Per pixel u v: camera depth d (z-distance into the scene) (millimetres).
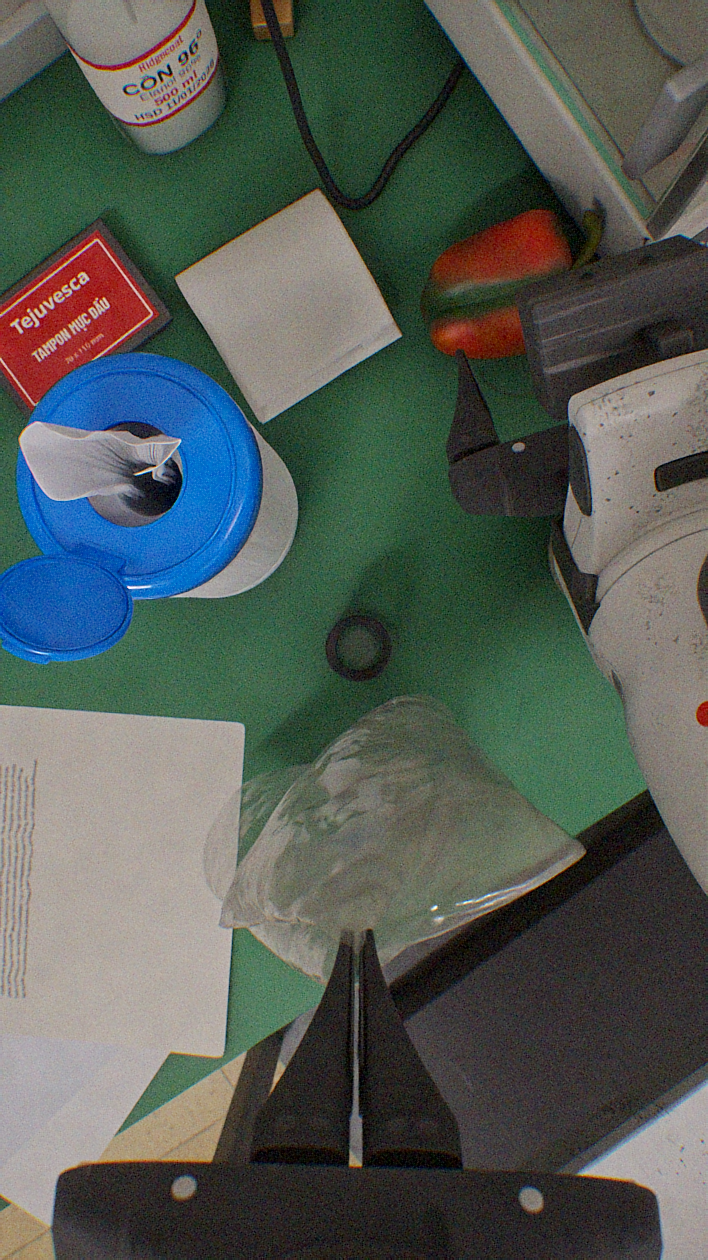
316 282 558
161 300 582
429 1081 251
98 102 579
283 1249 204
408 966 1225
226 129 576
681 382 305
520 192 567
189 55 497
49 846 597
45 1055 602
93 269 569
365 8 568
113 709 593
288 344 573
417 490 577
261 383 578
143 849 594
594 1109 1116
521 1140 1123
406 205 571
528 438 417
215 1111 1401
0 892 600
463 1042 1122
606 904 1107
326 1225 209
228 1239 205
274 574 584
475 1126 1125
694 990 1104
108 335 570
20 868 598
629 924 1106
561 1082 1117
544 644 576
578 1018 1113
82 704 594
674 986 1105
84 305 571
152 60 481
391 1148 231
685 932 1102
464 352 488
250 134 575
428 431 575
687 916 1102
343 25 569
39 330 573
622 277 327
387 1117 239
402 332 574
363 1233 207
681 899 1101
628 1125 568
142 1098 601
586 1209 214
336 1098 245
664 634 310
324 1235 207
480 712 580
